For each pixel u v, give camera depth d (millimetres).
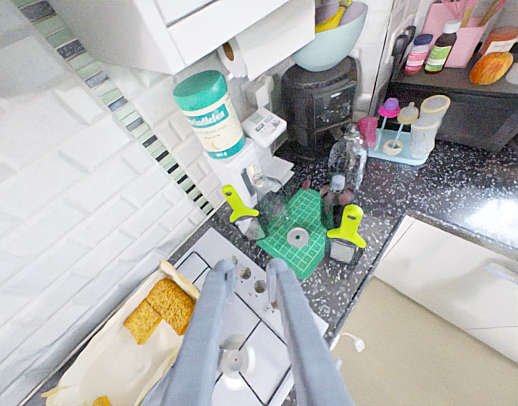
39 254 450
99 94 404
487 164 644
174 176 613
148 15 179
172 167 595
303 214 702
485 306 744
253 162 639
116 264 600
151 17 181
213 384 141
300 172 822
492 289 660
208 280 241
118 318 558
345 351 1151
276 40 436
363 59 682
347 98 617
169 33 197
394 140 709
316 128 678
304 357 138
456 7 545
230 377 482
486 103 581
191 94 430
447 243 644
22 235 413
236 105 672
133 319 560
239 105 676
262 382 469
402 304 1210
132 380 497
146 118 487
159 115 504
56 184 417
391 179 699
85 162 437
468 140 674
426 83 643
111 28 233
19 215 398
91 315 614
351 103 634
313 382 121
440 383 993
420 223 657
